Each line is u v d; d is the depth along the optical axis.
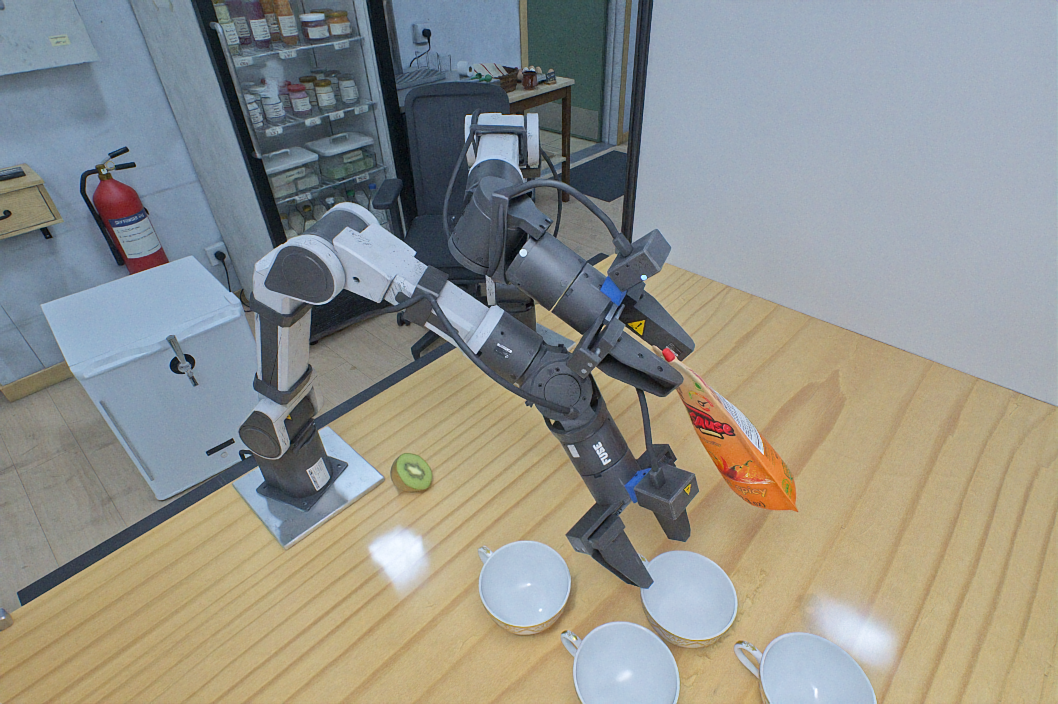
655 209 1.236
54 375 2.401
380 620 0.646
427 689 0.587
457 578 0.684
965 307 0.912
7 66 1.848
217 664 0.612
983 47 0.757
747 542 0.713
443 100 2.325
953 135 0.821
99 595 0.679
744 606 0.647
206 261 2.678
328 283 0.505
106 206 2.185
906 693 0.572
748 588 0.664
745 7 0.932
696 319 1.103
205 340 1.759
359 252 0.503
